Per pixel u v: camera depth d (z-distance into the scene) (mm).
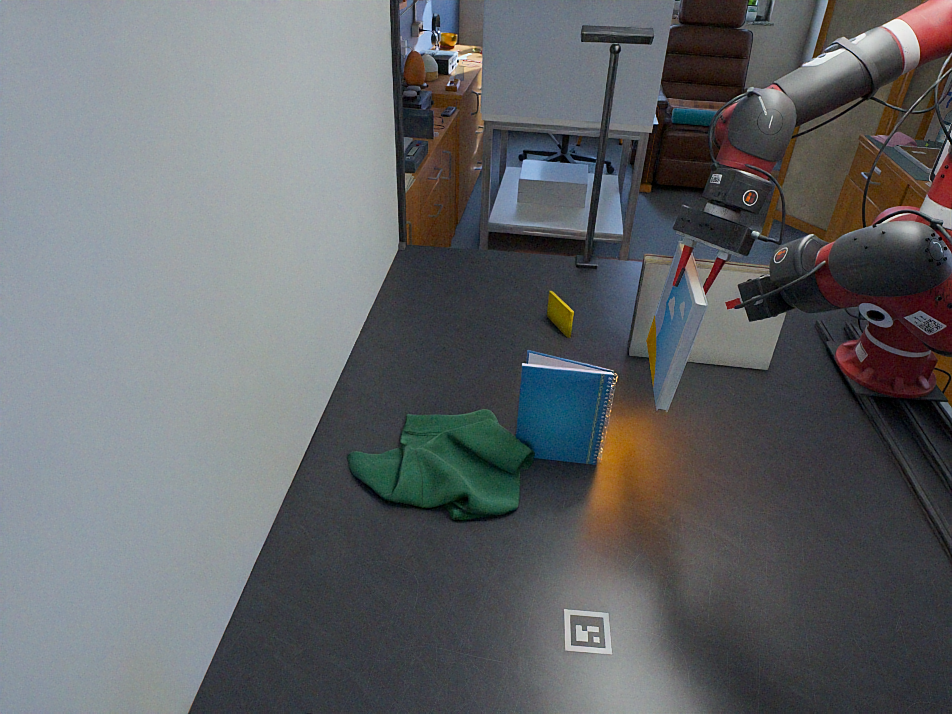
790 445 1257
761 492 1153
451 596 965
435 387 1375
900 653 902
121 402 626
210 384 809
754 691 855
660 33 2761
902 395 1344
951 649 907
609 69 1550
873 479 1186
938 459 1204
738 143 950
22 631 511
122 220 603
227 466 877
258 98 874
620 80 2895
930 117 3093
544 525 1080
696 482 1170
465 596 965
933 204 1031
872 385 1364
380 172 1605
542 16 2792
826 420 1322
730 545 1055
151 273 659
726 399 1370
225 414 858
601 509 1112
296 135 1025
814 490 1160
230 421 875
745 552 1044
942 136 2859
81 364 563
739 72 4537
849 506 1130
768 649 905
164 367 699
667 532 1075
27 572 514
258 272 927
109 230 585
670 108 4383
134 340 640
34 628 525
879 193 2766
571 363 1111
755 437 1274
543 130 3089
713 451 1238
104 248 581
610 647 904
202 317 774
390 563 1009
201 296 768
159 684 735
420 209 2674
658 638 917
